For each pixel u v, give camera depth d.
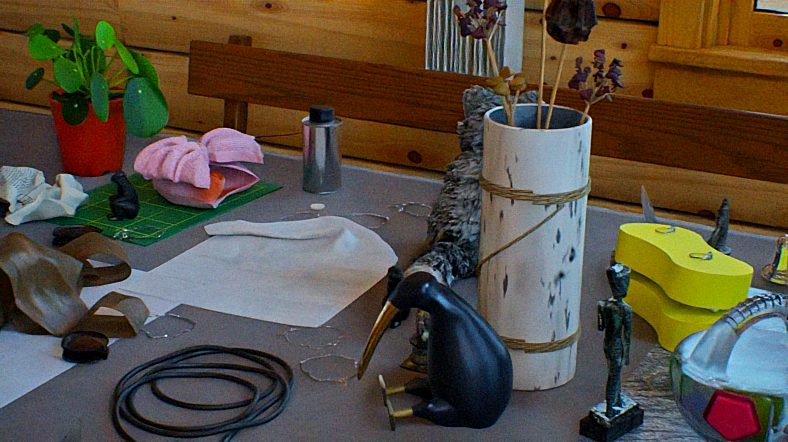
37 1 3.119
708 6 2.371
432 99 2.298
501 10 1.282
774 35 2.390
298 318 1.478
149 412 1.263
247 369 1.346
